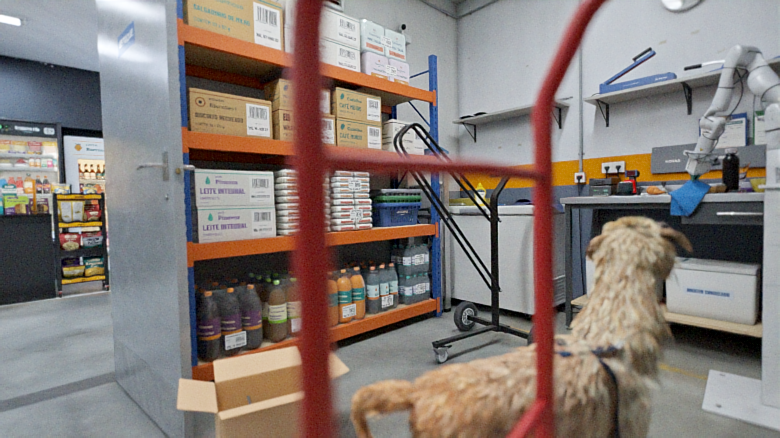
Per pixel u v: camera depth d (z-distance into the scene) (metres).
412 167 0.290
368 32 2.600
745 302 2.026
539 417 0.447
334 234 2.280
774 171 1.545
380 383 0.829
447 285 3.064
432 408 0.740
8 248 3.619
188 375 1.364
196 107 1.790
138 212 1.586
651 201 2.179
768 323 1.568
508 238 2.825
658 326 0.916
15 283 3.654
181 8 1.705
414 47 3.440
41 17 3.912
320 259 0.243
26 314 3.282
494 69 3.568
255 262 2.464
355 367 2.071
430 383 0.795
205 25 1.827
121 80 1.662
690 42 2.498
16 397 1.819
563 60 0.442
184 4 1.806
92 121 5.444
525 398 0.752
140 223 1.575
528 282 2.723
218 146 1.822
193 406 1.133
